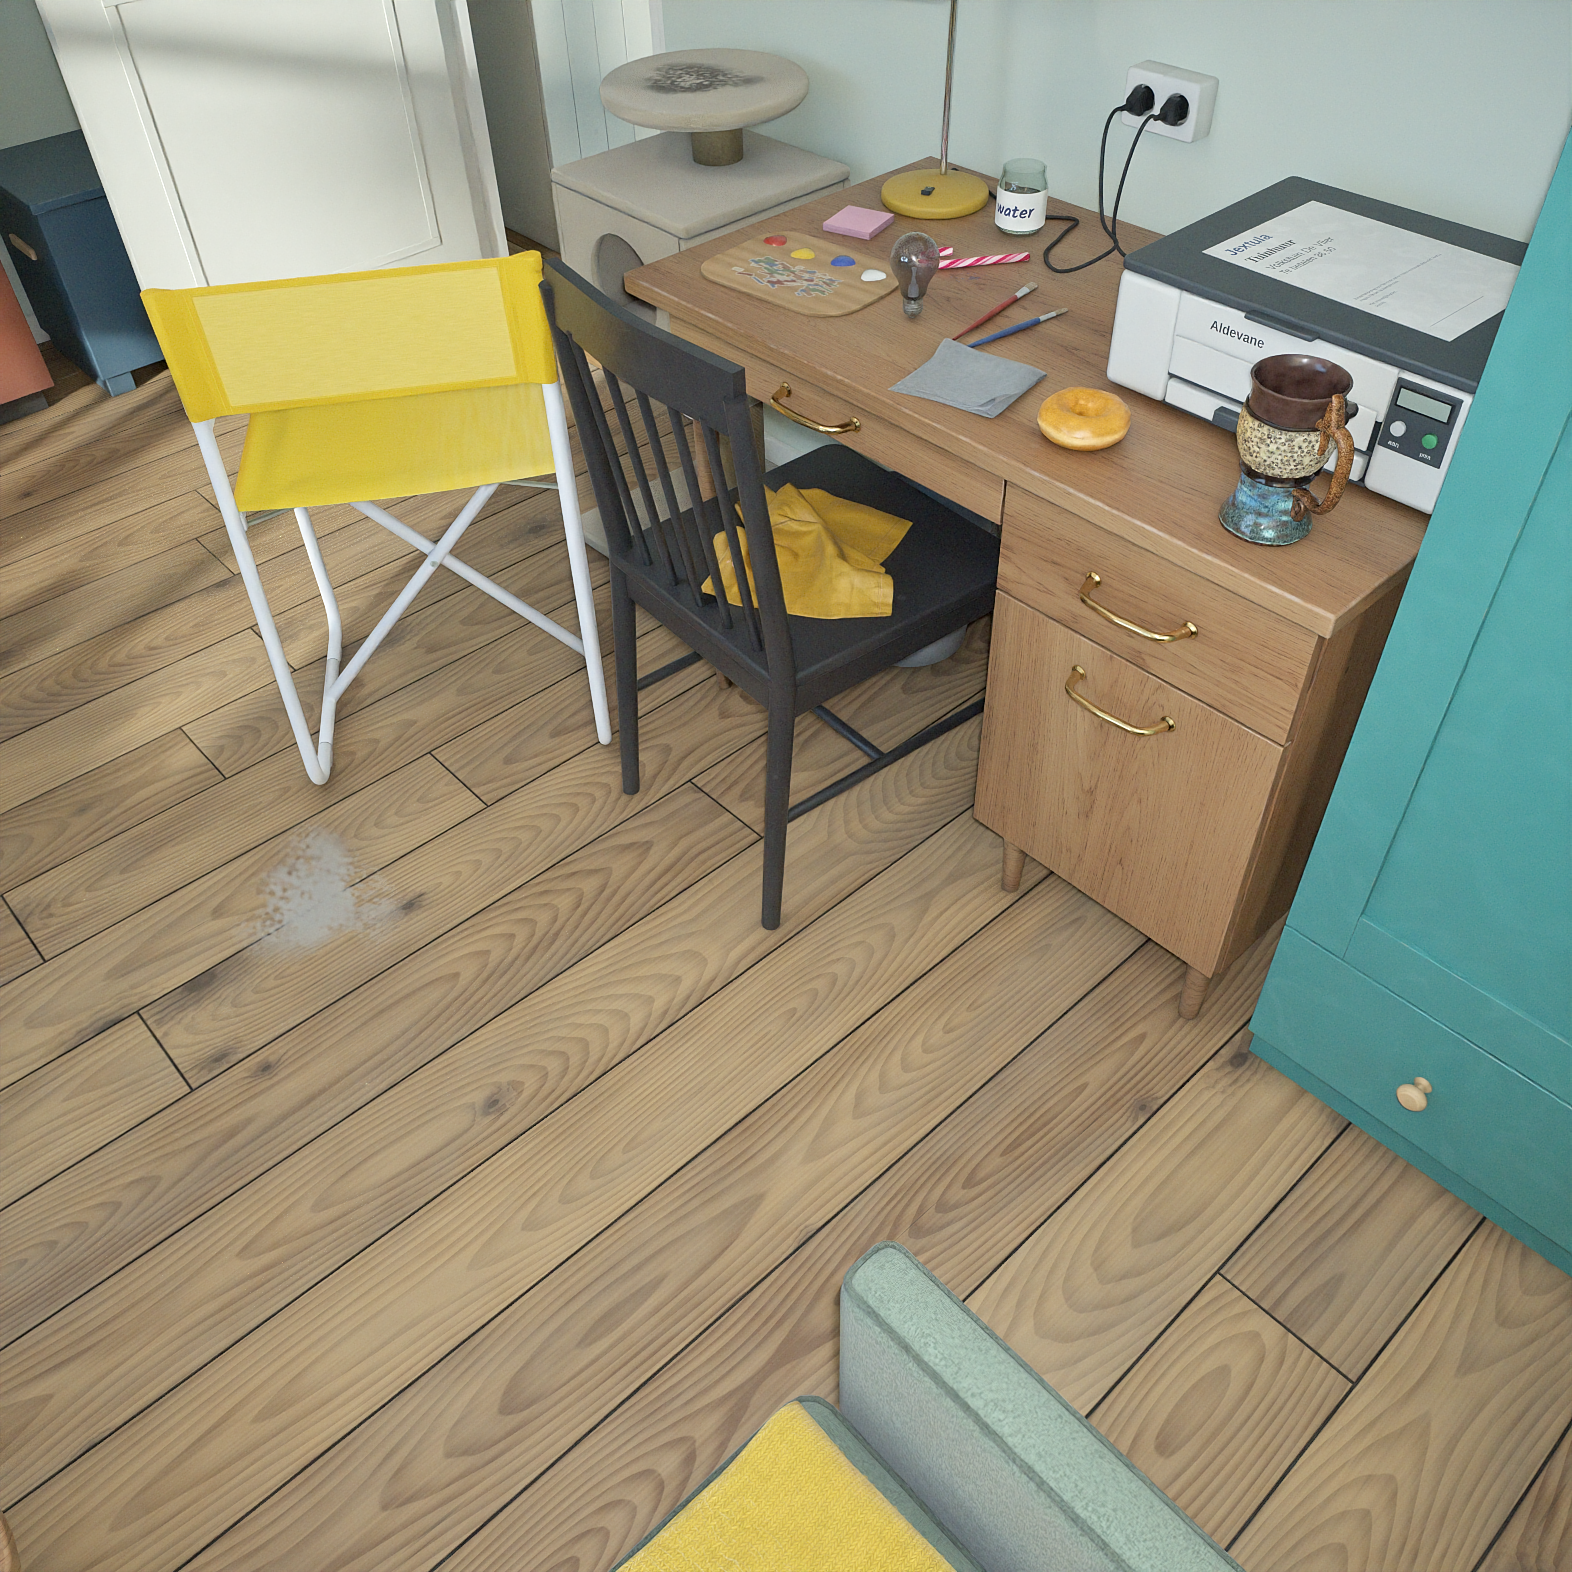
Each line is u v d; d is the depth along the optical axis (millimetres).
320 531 2781
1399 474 1376
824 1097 1780
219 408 1793
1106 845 1724
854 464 2051
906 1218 1653
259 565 2698
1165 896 1686
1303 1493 1418
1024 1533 926
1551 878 1305
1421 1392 1489
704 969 1938
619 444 3003
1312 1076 1746
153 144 2762
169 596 2629
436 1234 1654
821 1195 1678
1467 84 1550
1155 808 1620
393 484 1967
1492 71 1524
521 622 2541
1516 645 1214
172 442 3058
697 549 1898
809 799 1884
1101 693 1593
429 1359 1543
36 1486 1456
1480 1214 1638
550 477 2910
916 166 2126
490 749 2287
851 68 2219
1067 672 1619
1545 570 1160
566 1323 1570
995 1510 948
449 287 1729
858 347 1690
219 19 2733
